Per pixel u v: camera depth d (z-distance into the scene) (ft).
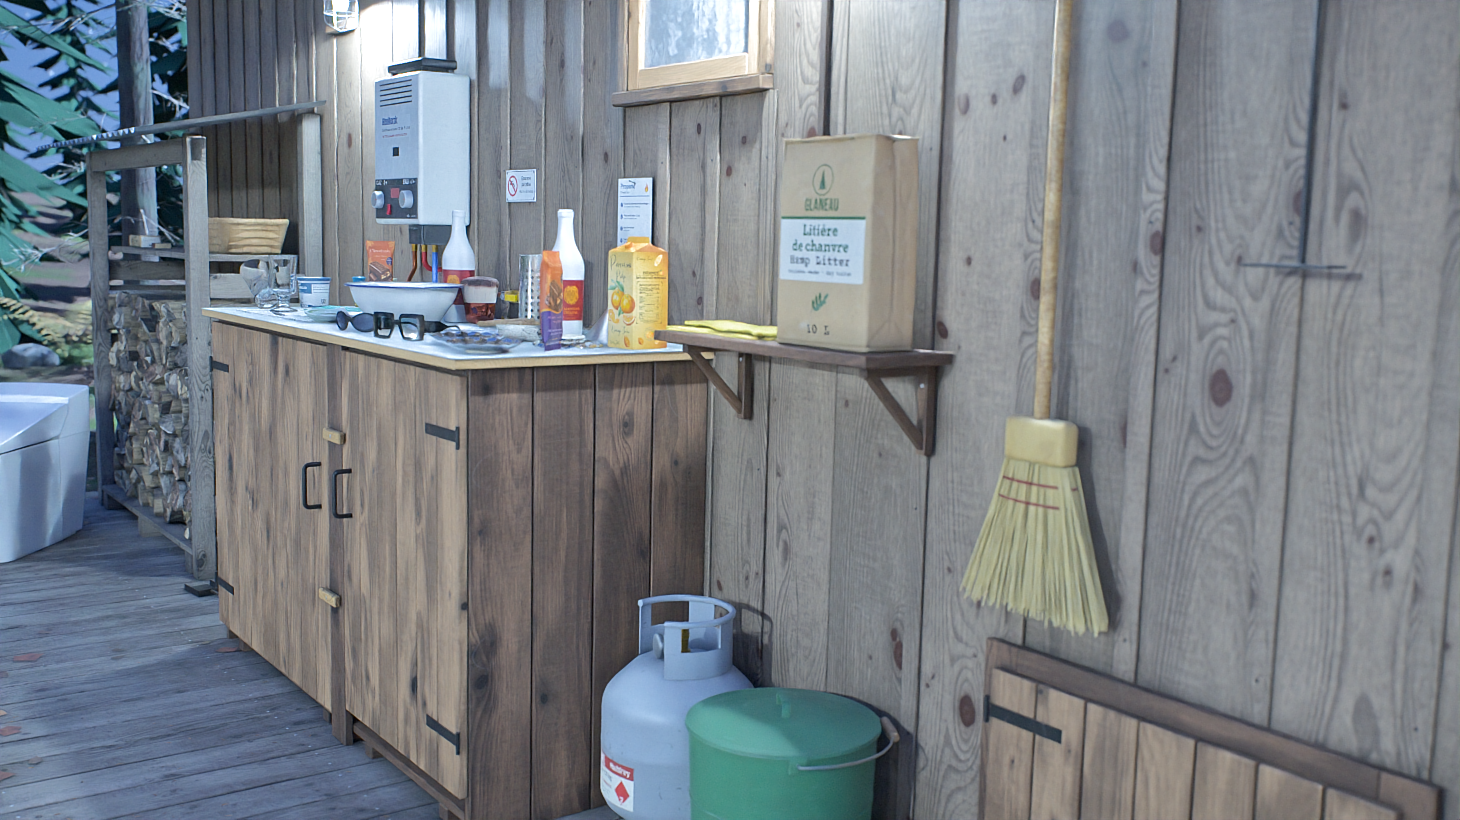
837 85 8.251
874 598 8.242
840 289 7.449
